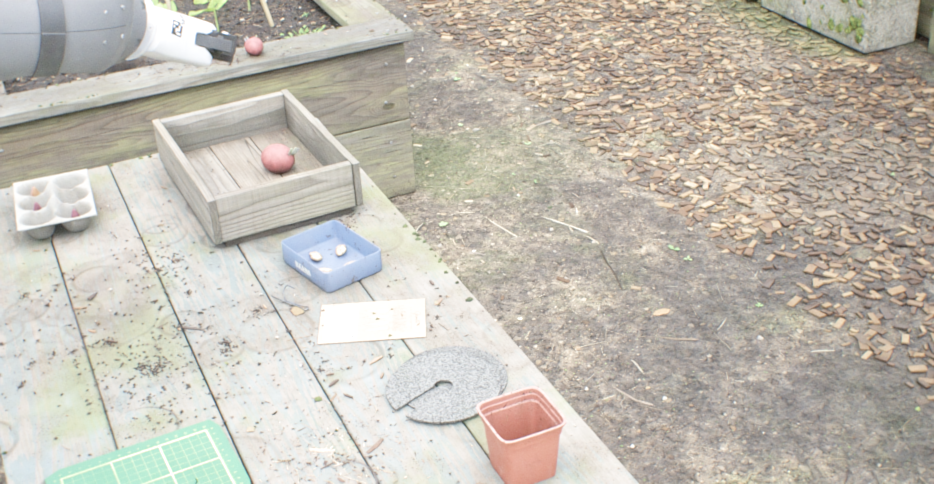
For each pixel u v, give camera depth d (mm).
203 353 1396
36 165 2932
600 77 4055
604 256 3033
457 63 4217
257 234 1618
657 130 3675
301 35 3171
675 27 4406
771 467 2322
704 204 3241
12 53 1031
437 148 3644
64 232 1670
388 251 1572
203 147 1832
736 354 2652
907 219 3125
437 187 3423
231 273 1548
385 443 1237
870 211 3156
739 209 3223
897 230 3079
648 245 3074
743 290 2869
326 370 1353
